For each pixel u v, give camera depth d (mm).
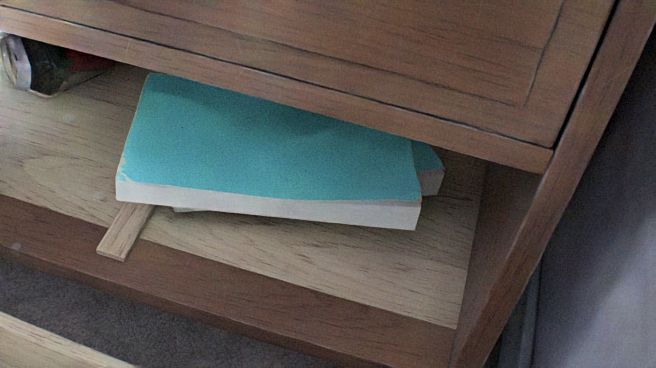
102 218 628
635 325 429
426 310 604
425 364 568
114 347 711
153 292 583
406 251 644
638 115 547
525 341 671
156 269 599
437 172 675
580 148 392
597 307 515
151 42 420
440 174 673
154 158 598
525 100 377
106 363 495
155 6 395
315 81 405
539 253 449
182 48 413
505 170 579
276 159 622
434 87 388
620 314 462
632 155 535
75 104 720
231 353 724
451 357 573
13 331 502
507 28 352
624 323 449
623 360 431
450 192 699
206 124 644
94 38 427
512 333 723
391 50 377
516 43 356
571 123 383
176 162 598
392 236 654
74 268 589
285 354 731
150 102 656
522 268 461
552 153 399
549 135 389
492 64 367
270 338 580
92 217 627
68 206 632
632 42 344
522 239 445
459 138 408
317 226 651
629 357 422
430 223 670
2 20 435
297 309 590
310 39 385
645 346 403
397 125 413
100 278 587
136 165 589
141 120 635
